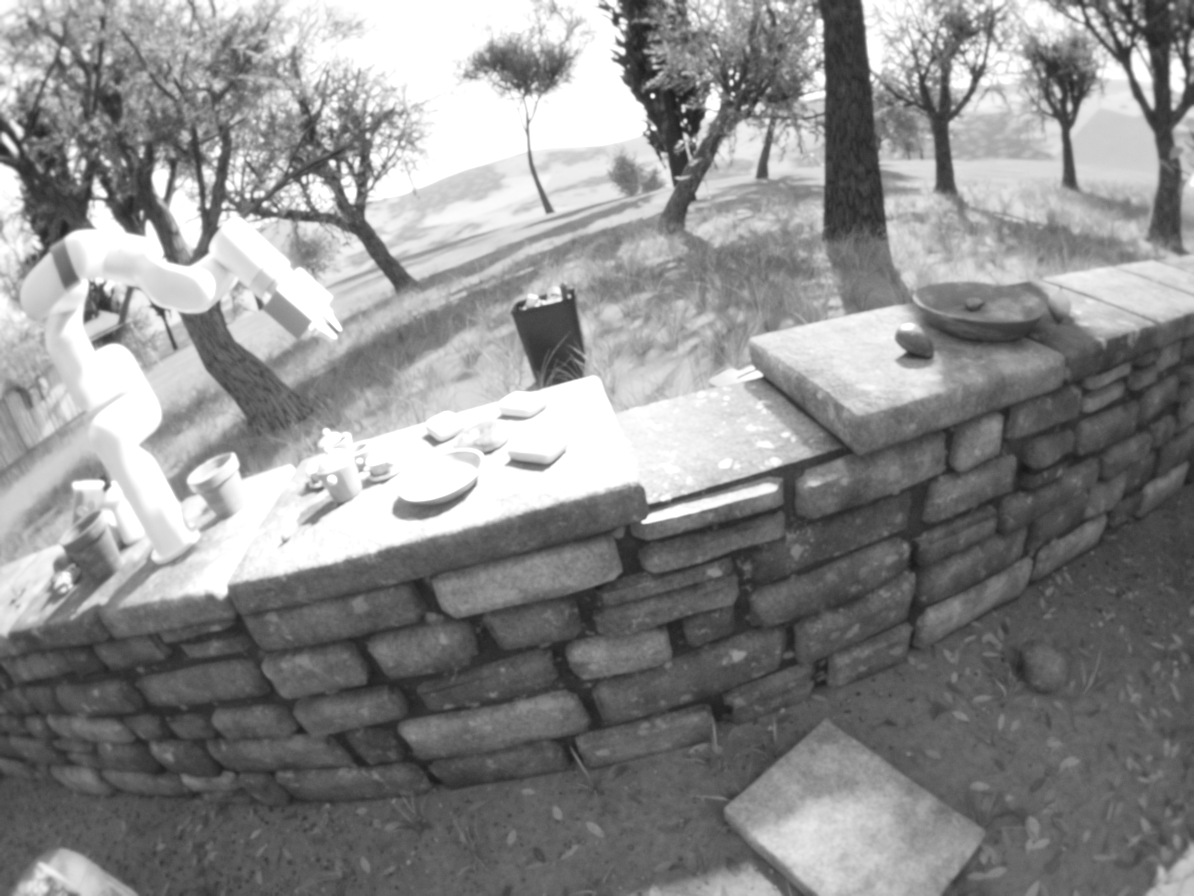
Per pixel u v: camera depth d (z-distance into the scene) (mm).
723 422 1002
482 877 883
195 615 739
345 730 977
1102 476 1011
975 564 1013
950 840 671
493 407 1108
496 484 824
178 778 1022
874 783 830
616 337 3452
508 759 1049
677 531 831
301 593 747
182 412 5463
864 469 836
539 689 984
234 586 725
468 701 938
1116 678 825
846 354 973
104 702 829
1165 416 1019
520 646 890
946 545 955
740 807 872
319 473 845
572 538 780
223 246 681
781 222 7181
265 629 785
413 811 1039
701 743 1093
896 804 775
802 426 926
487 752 1056
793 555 907
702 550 844
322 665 831
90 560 778
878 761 867
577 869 877
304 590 745
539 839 950
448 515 774
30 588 861
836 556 951
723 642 993
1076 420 932
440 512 786
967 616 1114
